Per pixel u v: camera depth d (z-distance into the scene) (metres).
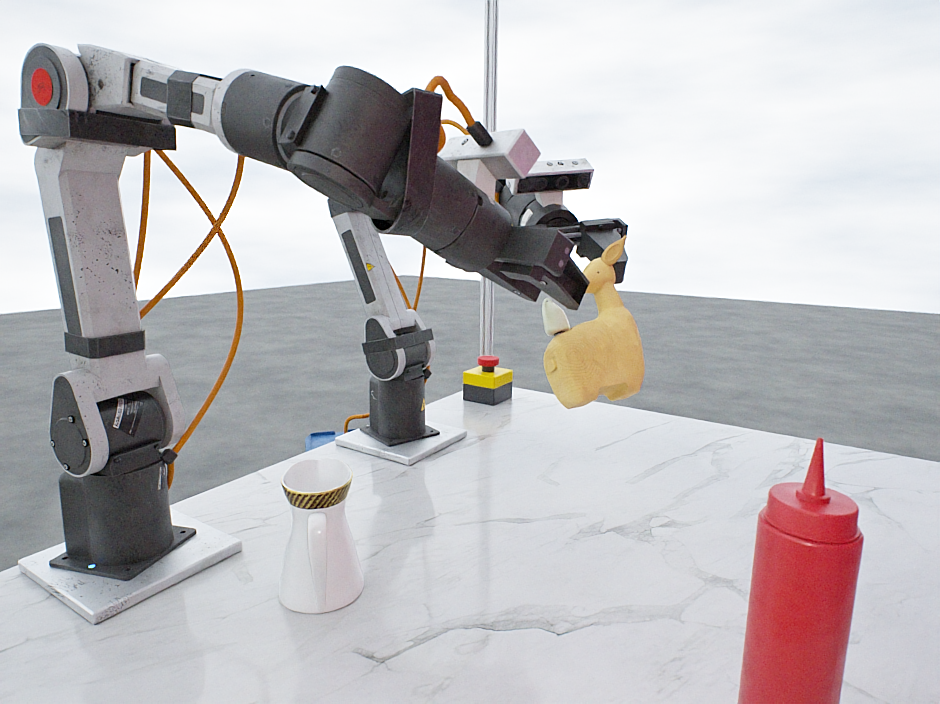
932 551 0.616
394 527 0.655
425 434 0.898
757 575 0.353
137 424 0.545
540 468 0.816
